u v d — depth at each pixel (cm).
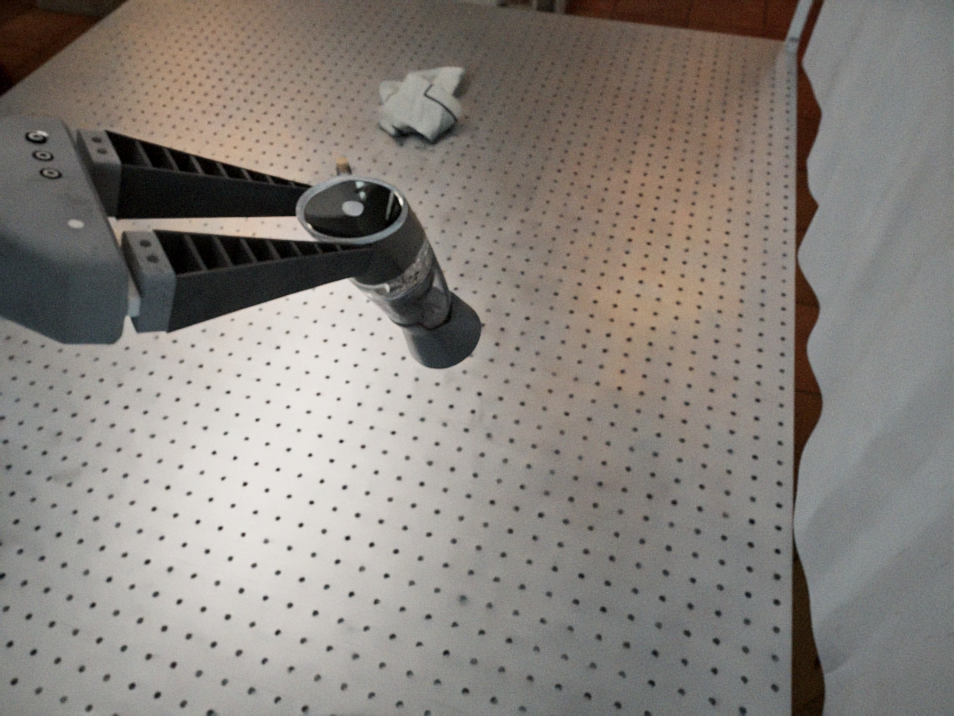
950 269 48.6
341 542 68.2
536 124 113.1
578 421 76.7
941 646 42.3
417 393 79.4
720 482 71.8
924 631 45.3
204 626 63.3
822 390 78.5
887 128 72.4
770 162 105.8
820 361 78.9
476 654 61.5
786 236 95.3
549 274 91.3
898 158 70.3
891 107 71.6
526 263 92.7
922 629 45.7
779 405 78.2
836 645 58.0
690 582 65.2
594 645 61.8
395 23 135.5
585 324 85.7
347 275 38.0
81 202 29.3
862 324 70.1
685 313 86.6
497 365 81.8
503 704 58.9
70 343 28.4
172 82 122.8
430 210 99.8
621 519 69.3
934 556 45.4
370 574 66.2
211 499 71.9
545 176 104.4
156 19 137.9
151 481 72.8
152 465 74.0
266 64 126.3
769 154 107.6
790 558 66.6
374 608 64.1
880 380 56.2
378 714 58.5
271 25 135.7
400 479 73.4
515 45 129.4
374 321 86.5
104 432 76.7
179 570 66.7
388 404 78.5
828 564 61.1
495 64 125.8
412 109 110.1
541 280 90.6
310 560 67.1
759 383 80.1
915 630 46.6
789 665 60.5
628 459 73.6
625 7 324.9
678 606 63.9
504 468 73.2
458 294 89.2
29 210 27.7
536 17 136.3
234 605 64.5
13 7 333.5
